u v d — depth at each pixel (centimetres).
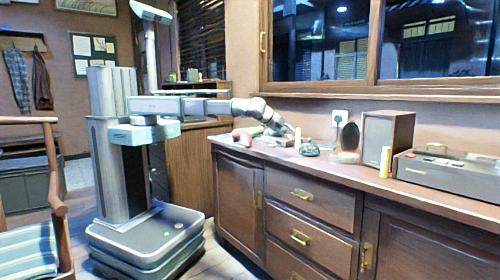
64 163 346.0
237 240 149.1
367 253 82.9
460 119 90.9
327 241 95.3
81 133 384.6
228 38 198.3
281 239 116.7
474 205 62.4
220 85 194.6
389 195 73.3
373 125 89.8
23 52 331.1
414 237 71.3
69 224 198.4
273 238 121.3
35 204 218.6
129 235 135.8
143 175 155.8
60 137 338.7
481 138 87.0
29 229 108.0
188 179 188.7
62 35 354.0
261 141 140.4
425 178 73.5
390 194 73.1
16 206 213.0
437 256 67.4
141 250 123.0
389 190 73.2
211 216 206.5
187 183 188.7
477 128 87.5
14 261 87.7
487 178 62.6
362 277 85.6
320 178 94.6
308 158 105.9
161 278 126.5
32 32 319.6
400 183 77.3
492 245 57.5
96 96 133.4
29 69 337.2
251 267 148.3
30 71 338.1
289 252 113.4
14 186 210.2
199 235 150.7
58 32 350.8
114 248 128.7
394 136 84.2
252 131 145.9
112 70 133.1
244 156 131.3
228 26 196.3
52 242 100.7
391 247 76.9
